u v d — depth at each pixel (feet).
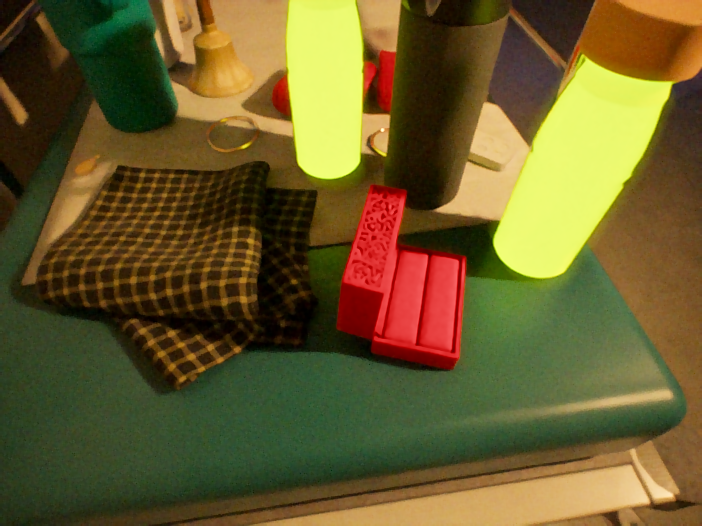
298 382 0.913
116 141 1.441
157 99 1.422
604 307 1.051
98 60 1.259
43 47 2.301
